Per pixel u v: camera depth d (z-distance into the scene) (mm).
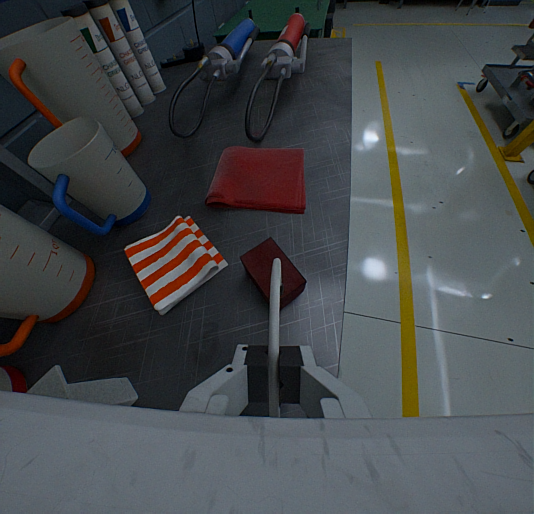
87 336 281
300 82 571
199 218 362
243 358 82
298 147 426
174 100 421
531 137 1333
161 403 232
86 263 317
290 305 273
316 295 276
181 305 289
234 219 352
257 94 561
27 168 346
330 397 62
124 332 278
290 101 523
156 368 252
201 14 965
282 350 88
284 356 83
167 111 574
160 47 773
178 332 271
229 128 489
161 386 241
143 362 257
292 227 332
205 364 249
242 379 75
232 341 259
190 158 449
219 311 280
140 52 554
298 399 78
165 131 520
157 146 490
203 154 450
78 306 300
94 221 391
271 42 770
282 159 402
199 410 55
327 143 423
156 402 233
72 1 474
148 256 310
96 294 312
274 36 853
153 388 241
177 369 249
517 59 1713
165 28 775
